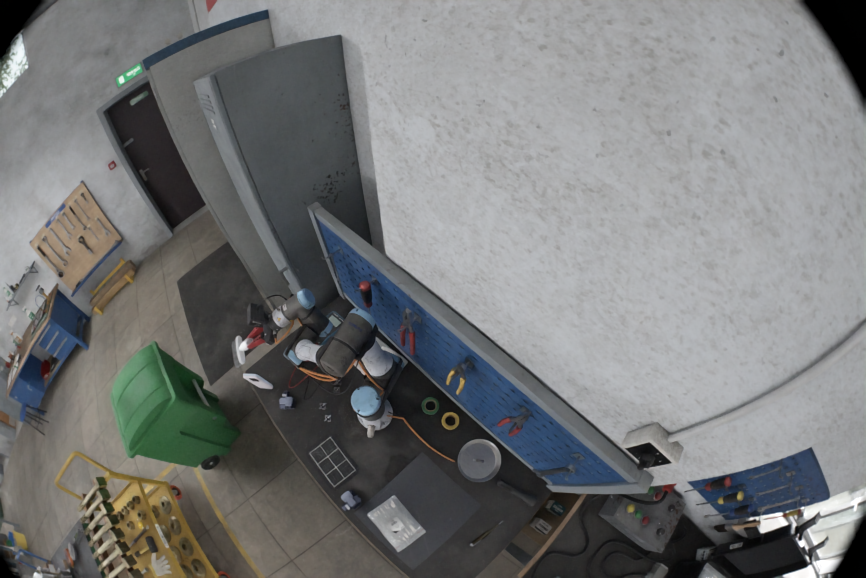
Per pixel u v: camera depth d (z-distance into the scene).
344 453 0.876
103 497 0.561
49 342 1.212
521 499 0.765
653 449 0.313
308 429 0.919
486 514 0.762
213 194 1.062
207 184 1.005
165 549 0.716
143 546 0.668
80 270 1.710
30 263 0.924
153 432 0.876
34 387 0.984
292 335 1.131
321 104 0.692
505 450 0.884
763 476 0.261
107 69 0.787
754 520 0.255
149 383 0.944
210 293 2.242
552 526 1.147
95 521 0.454
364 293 0.770
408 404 0.983
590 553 0.632
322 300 1.312
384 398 0.831
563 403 0.492
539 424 0.577
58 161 0.856
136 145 1.785
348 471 0.841
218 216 1.155
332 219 0.785
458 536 0.722
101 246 1.892
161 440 0.945
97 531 0.442
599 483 0.519
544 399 0.499
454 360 0.719
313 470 0.837
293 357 0.756
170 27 1.054
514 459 0.865
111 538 0.447
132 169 1.856
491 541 0.706
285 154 0.727
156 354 1.076
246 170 0.664
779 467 0.195
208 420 1.261
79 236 1.537
